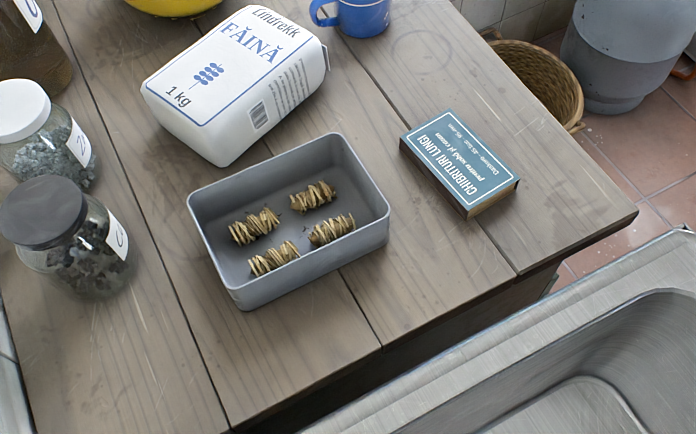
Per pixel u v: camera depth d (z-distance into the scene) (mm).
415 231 579
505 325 519
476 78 672
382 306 543
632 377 682
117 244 522
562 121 1653
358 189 597
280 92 603
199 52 611
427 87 668
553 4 1780
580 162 611
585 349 618
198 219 565
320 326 536
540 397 724
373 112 654
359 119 650
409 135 609
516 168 611
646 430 700
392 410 489
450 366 504
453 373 502
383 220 521
